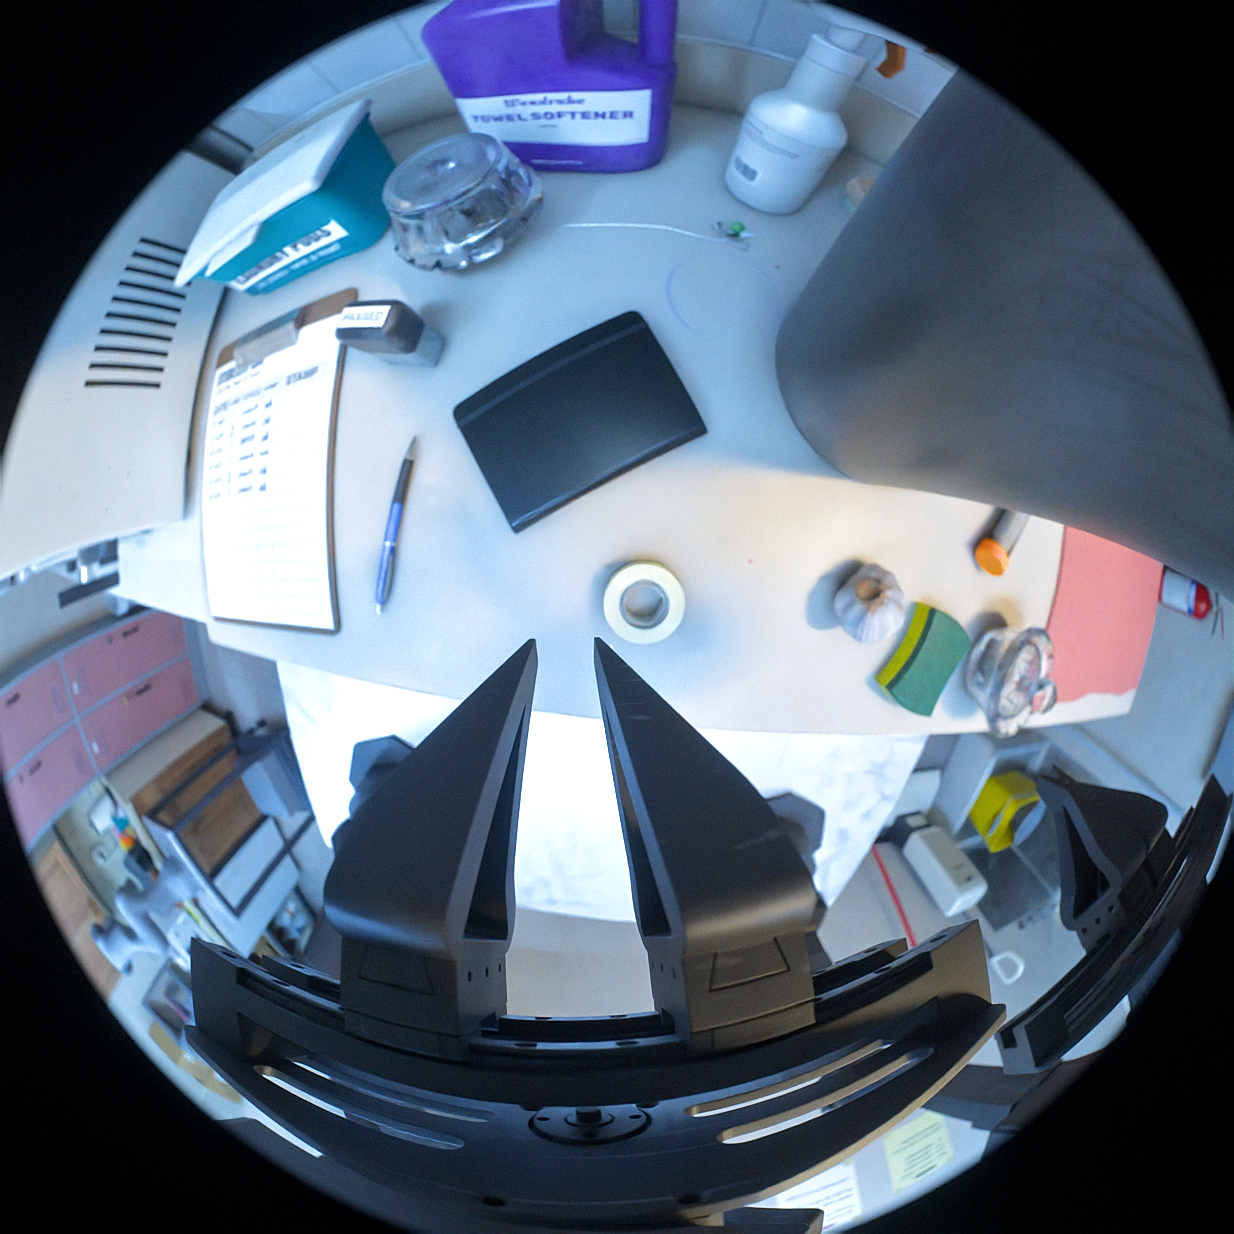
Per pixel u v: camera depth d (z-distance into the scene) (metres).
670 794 0.059
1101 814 0.057
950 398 0.084
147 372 0.126
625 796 0.084
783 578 0.286
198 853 0.893
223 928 0.853
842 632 0.297
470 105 0.091
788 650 0.301
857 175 0.169
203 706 1.390
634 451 0.248
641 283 0.226
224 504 0.257
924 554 0.278
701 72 0.097
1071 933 0.496
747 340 0.237
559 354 0.229
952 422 0.092
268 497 0.258
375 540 0.278
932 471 0.135
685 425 0.243
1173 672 0.402
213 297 0.167
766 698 0.312
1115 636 0.296
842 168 0.169
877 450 0.166
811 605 0.291
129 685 0.763
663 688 0.309
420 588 0.288
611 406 0.240
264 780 1.096
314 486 0.258
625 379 0.235
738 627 0.296
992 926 0.791
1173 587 0.386
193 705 1.215
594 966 0.906
